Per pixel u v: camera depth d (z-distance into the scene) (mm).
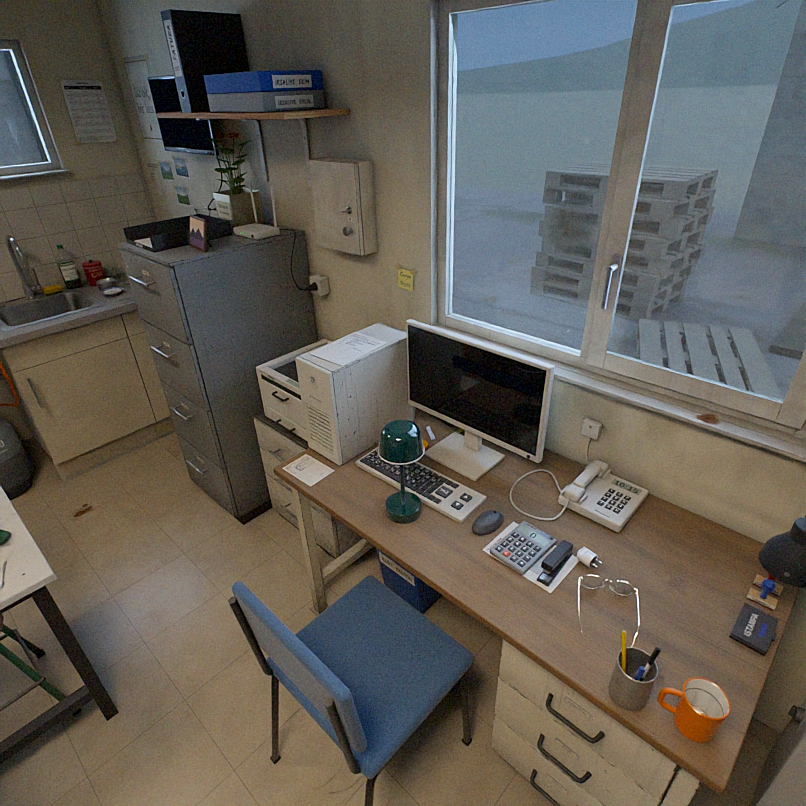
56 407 2730
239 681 1909
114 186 3064
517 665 1288
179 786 1624
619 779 1187
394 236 1920
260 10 1932
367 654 1470
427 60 1543
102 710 1770
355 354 1665
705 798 1552
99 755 1709
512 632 1207
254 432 2448
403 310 2045
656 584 1308
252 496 2576
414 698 1359
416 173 1736
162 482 2910
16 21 2528
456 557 1405
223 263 2048
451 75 1563
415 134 1676
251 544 2487
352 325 2312
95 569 2387
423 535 1478
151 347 2260
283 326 2361
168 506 2737
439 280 1902
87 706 1848
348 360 1630
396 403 1859
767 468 1338
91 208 3017
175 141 2556
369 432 1804
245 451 2447
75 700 1685
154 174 3050
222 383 2231
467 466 1716
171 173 2902
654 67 1180
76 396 2783
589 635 1194
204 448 2444
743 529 1447
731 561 1363
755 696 1065
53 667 1980
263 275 2196
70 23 2676
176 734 1757
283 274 2267
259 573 2335
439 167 1706
